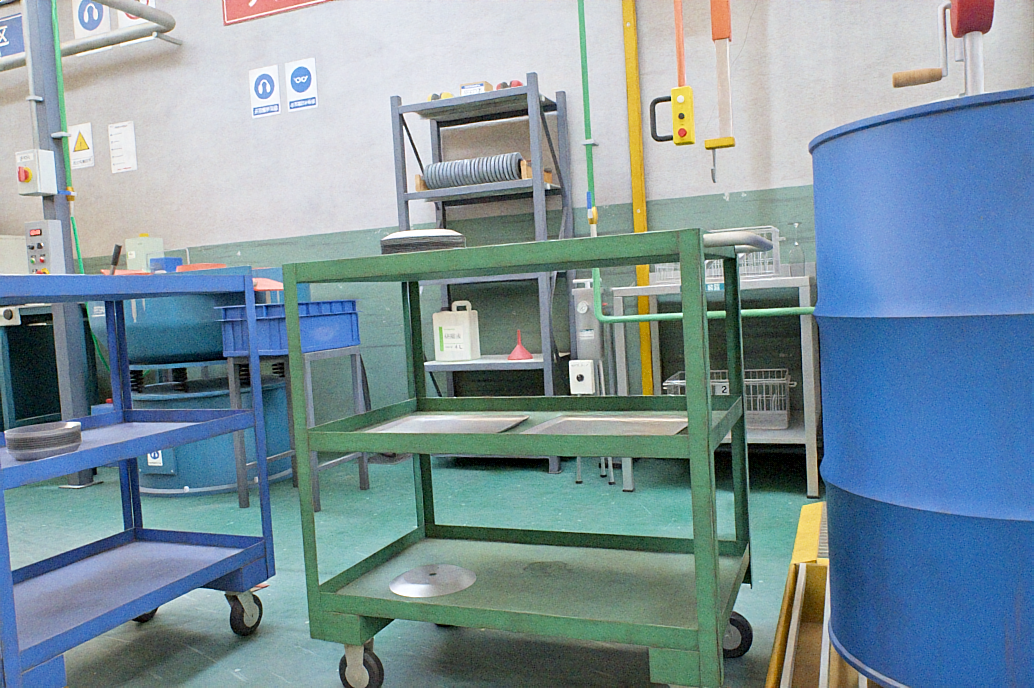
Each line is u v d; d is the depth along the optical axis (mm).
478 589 1665
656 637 1353
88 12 5010
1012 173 1088
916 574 1209
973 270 1120
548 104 3889
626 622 1371
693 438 1303
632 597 1572
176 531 2129
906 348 1194
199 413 2071
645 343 3791
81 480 3913
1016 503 1113
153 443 1685
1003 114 1087
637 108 3725
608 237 1334
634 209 3764
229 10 4610
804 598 1849
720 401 1758
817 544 2365
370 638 1618
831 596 1439
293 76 4485
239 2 4581
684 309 1293
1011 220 1092
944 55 1523
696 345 1290
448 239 1688
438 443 1480
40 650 1434
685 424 1603
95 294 1568
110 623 1571
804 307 2845
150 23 4612
